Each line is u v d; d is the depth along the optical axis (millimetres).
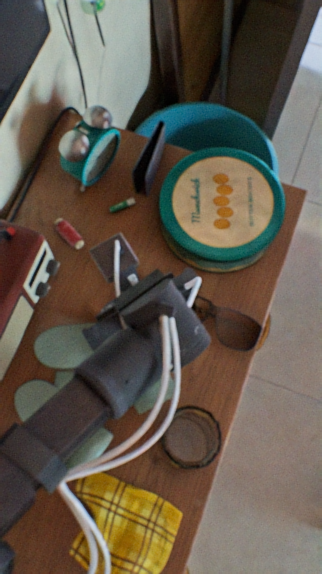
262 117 1931
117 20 1166
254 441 1588
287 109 1941
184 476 803
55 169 962
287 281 1741
